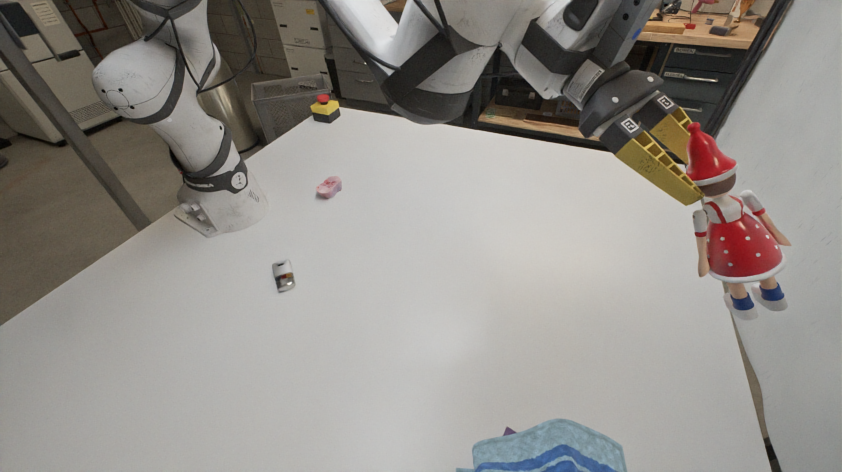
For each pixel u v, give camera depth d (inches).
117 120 130.29
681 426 19.40
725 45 76.88
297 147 42.87
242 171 30.28
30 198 95.84
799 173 22.33
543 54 12.95
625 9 11.11
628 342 23.17
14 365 22.55
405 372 21.87
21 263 77.95
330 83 144.60
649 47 101.68
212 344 23.46
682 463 18.12
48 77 108.89
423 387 21.17
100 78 20.53
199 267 28.57
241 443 19.07
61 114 61.00
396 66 13.30
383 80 14.40
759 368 21.27
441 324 24.36
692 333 23.59
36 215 90.37
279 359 22.61
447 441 19.01
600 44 12.34
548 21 12.48
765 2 89.38
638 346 22.95
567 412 20.01
